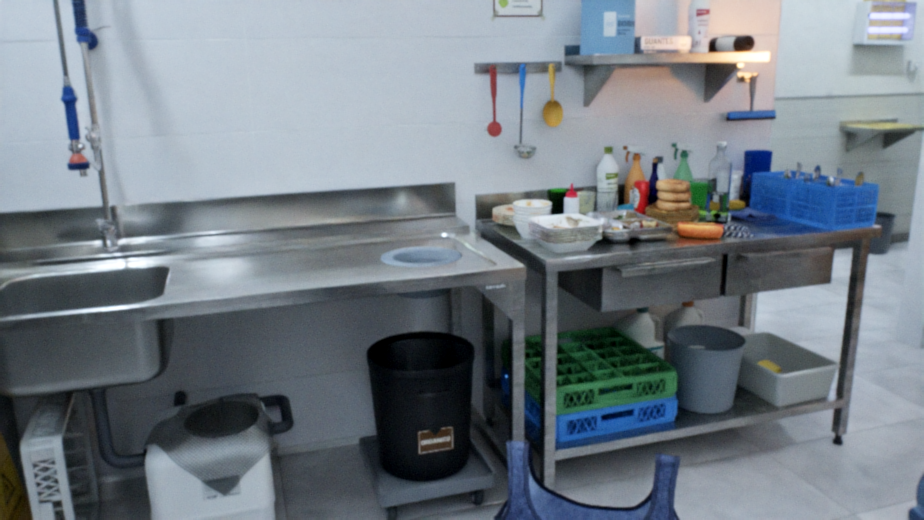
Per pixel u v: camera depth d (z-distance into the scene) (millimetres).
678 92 3055
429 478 2424
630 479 2668
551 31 2834
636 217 2705
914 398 3252
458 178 2861
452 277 2144
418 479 2423
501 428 3067
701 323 3178
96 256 2362
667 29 2974
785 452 2828
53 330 1924
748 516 2433
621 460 2798
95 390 2171
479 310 3018
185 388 2738
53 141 2422
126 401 2686
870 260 5518
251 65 2547
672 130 3087
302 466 2803
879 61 5571
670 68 3018
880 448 2839
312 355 2853
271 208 2656
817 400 2809
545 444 2460
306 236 2572
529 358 2779
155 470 2137
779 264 2541
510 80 2831
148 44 2438
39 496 2023
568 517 1890
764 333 3143
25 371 1931
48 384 1958
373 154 2742
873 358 3701
